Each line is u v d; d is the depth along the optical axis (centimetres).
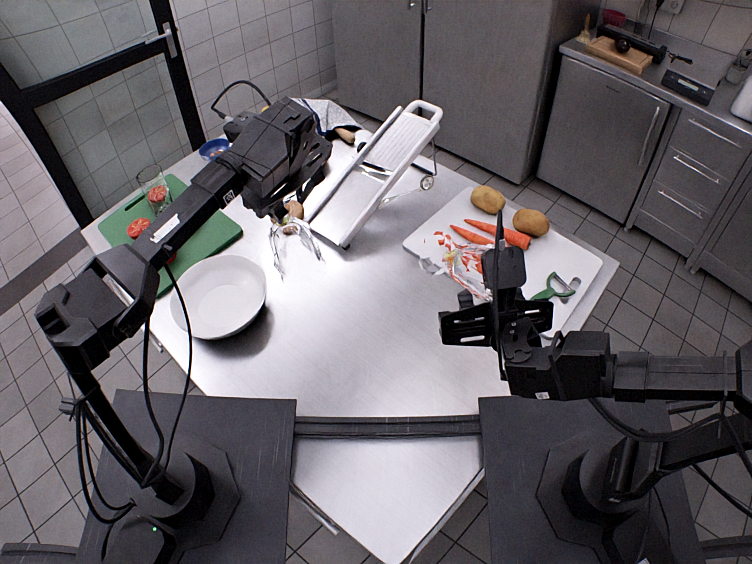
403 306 94.4
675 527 60.0
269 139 47.0
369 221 109.9
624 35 187.5
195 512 60.2
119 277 39.1
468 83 227.9
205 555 60.0
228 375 84.6
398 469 73.6
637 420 73.2
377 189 104.4
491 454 71.2
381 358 87.0
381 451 75.6
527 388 46.7
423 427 75.1
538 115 219.5
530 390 46.7
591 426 73.2
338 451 75.6
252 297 94.8
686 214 198.7
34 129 169.8
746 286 196.4
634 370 40.0
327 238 106.6
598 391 42.0
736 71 175.0
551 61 196.2
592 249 104.1
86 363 36.8
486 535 143.6
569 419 74.4
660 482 65.4
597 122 205.1
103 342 36.2
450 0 197.5
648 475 49.5
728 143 159.8
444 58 226.6
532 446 71.7
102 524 61.3
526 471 69.0
